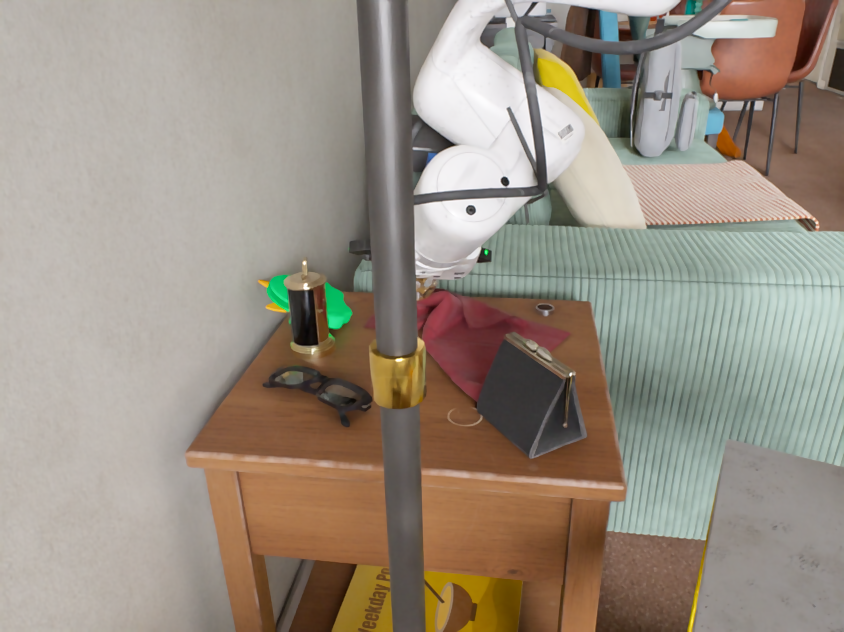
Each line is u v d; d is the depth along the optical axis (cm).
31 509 51.9
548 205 146.4
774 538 52.8
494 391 71.4
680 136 229.5
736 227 167.5
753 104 400.3
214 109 79.1
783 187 362.7
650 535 135.8
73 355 55.9
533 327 91.5
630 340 108.1
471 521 69.2
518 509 67.6
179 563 75.5
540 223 136.7
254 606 78.7
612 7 42.6
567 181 131.2
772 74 358.5
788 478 59.2
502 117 51.5
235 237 86.4
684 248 114.0
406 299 33.1
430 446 68.4
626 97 270.4
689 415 112.4
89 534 59.2
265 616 81.1
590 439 68.9
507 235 121.1
